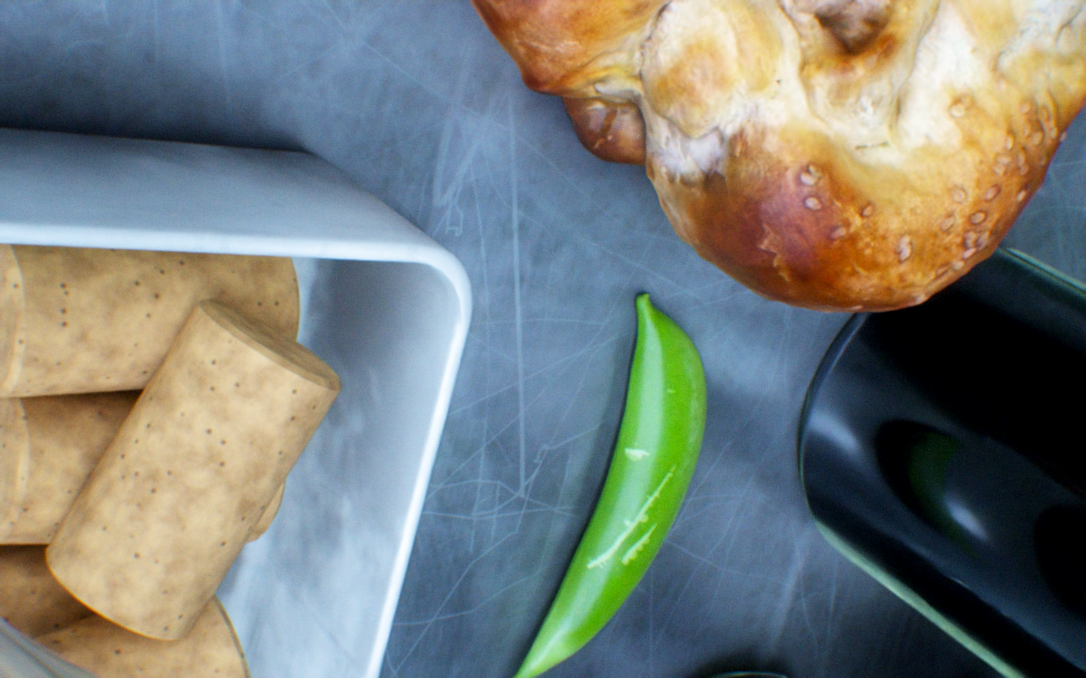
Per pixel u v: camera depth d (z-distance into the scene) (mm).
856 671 456
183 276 286
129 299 280
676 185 326
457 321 290
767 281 326
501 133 337
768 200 311
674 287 374
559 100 341
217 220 267
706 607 417
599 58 305
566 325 363
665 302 374
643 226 363
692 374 374
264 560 336
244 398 272
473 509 369
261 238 266
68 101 291
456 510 367
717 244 324
